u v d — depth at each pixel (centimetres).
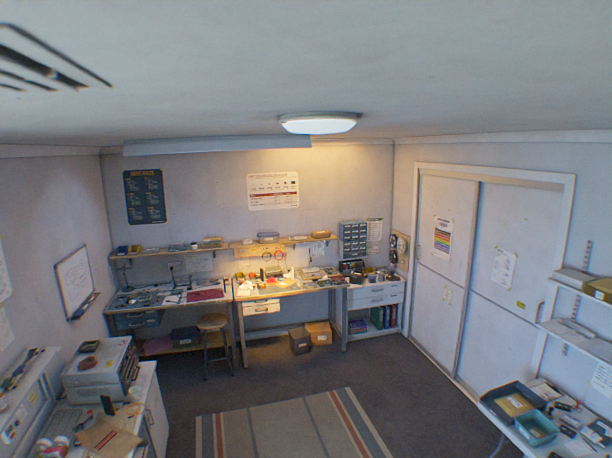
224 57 44.8
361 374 332.5
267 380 326.6
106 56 39.0
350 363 351.7
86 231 272.4
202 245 345.7
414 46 41.2
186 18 30.1
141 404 189.4
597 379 168.2
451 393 295.9
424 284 357.5
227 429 261.9
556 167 192.1
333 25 34.1
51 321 197.4
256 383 322.1
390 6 29.0
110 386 185.6
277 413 281.0
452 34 36.0
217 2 27.2
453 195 299.2
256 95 78.0
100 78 49.8
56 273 211.1
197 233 358.1
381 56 46.4
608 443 142.2
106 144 271.2
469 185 277.1
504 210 245.6
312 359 360.9
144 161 327.2
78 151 260.1
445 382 312.1
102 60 40.5
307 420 272.4
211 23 32.0
